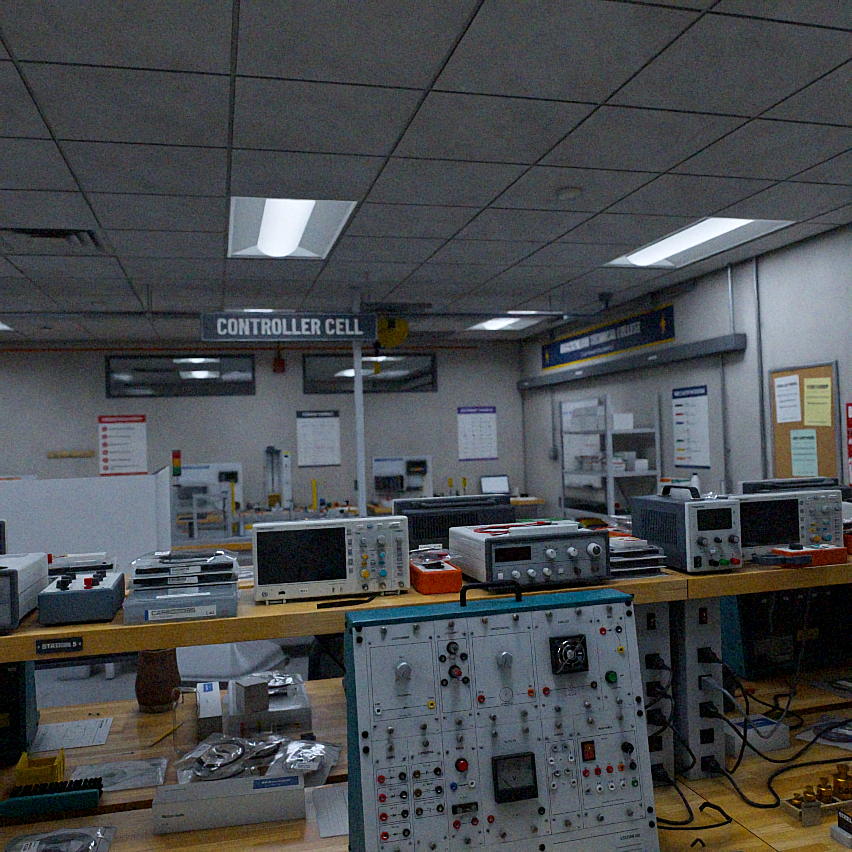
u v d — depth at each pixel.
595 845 1.348
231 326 5.352
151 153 3.014
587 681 1.397
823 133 3.030
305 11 2.058
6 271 4.860
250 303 6.282
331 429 8.667
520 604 1.404
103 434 8.084
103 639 1.394
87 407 8.053
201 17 2.066
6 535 1.872
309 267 5.078
